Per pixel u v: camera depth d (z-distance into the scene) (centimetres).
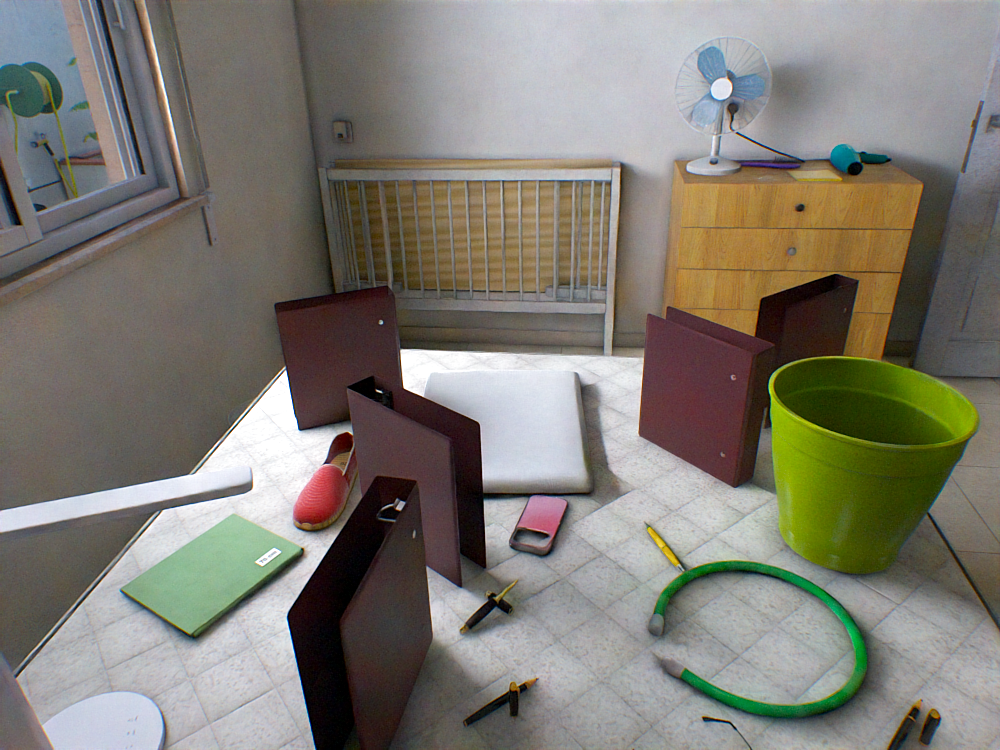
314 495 133.7
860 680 97.9
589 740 92.6
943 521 219.2
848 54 269.2
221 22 234.4
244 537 128.4
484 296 329.0
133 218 198.5
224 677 103.1
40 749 88.2
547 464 141.6
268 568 121.1
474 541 120.2
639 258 316.0
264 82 265.4
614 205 290.4
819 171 263.4
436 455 107.7
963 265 278.0
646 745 91.8
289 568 122.7
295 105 292.7
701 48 275.0
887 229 254.0
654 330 143.3
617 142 295.0
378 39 289.7
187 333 221.4
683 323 144.7
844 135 282.0
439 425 115.0
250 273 260.0
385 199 313.8
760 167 276.5
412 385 180.8
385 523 99.9
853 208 252.0
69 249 173.9
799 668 101.6
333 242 314.9
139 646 108.6
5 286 151.1
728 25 270.3
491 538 128.1
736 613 110.9
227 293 244.4
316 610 81.5
